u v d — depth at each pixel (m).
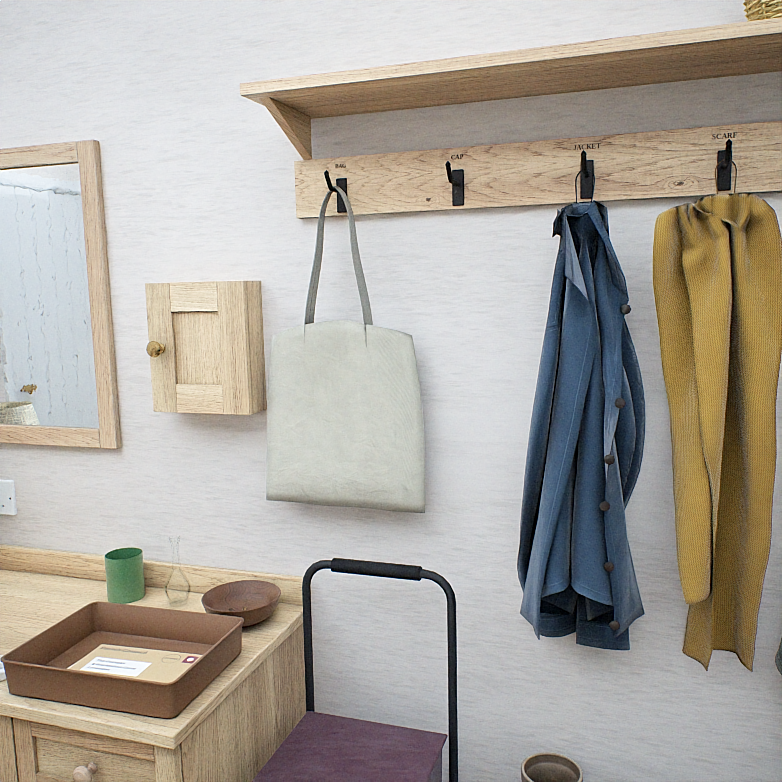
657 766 1.442
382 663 1.599
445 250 1.438
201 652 1.418
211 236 1.592
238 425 1.633
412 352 1.435
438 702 1.570
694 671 1.396
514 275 1.404
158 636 1.471
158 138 1.601
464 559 1.510
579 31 1.312
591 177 1.315
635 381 1.329
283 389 1.517
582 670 1.463
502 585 1.492
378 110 1.429
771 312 1.202
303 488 1.521
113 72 1.614
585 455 1.267
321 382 1.478
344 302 1.517
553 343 1.269
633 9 1.281
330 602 1.619
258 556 1.661
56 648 1.405
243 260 1.576
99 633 1.505
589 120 1.327
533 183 1.351
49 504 1.828
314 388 1.480
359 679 1.622
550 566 1.282
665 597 1.395
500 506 1.471
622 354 1.325
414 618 1.562
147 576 1.739
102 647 1.425
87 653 1.425
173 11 1.551
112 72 1.615
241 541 1.669
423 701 1.581
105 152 1.647
